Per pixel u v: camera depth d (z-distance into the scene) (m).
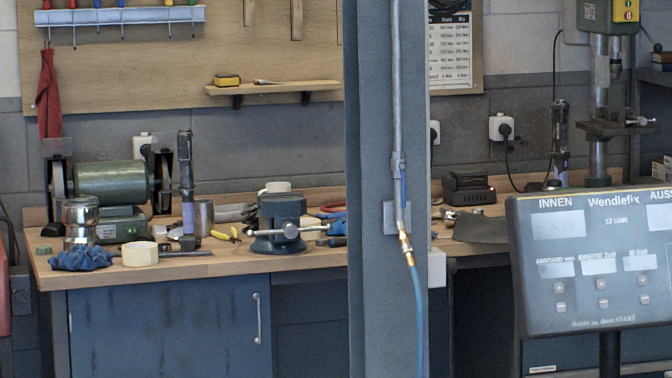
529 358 4.771
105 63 4.853
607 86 5.440
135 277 4.289
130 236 4.602
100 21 4.824
